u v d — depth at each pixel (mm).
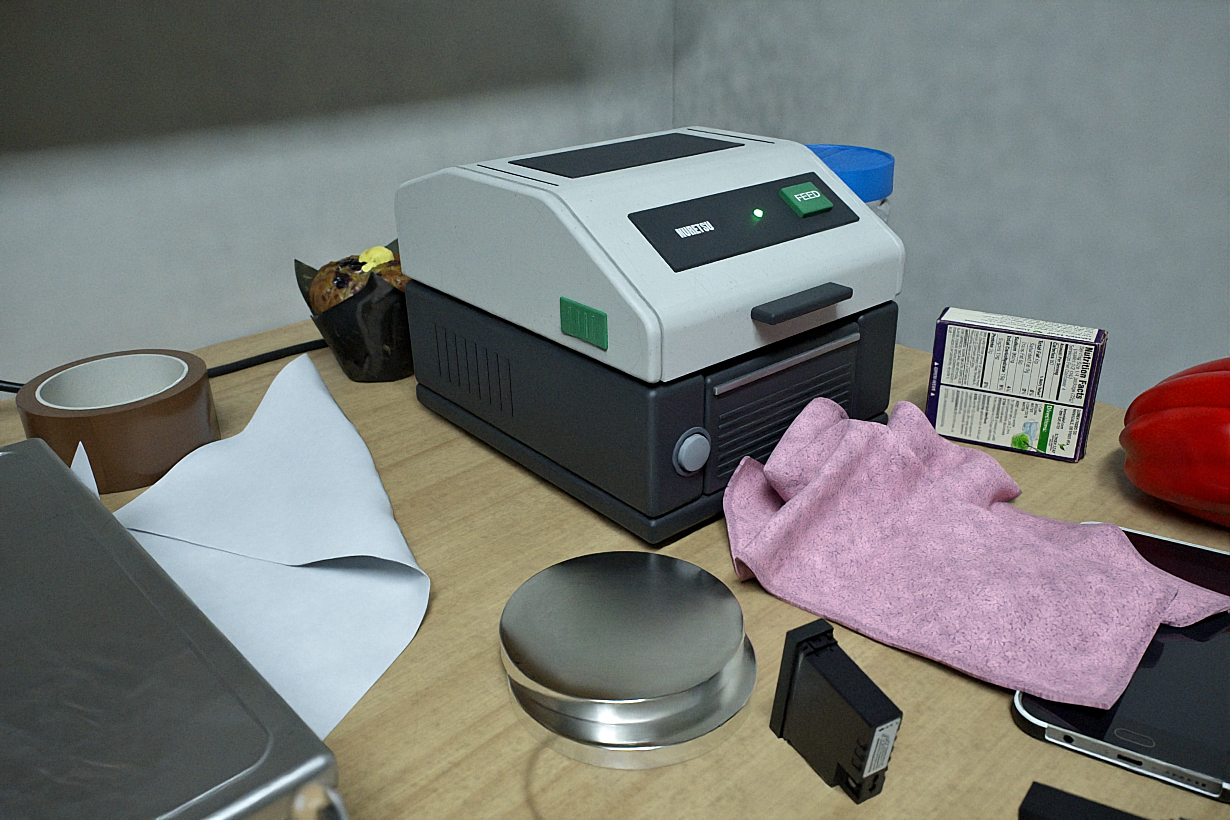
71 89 655
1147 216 723
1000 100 776
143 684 320
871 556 456
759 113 951
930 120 824
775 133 944
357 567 480
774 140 579
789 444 499
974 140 801
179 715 307
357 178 811
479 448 593
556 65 913
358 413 642
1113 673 384
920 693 392
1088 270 765
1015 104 769
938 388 579
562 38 909
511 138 903
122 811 273
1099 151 734
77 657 333
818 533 461
